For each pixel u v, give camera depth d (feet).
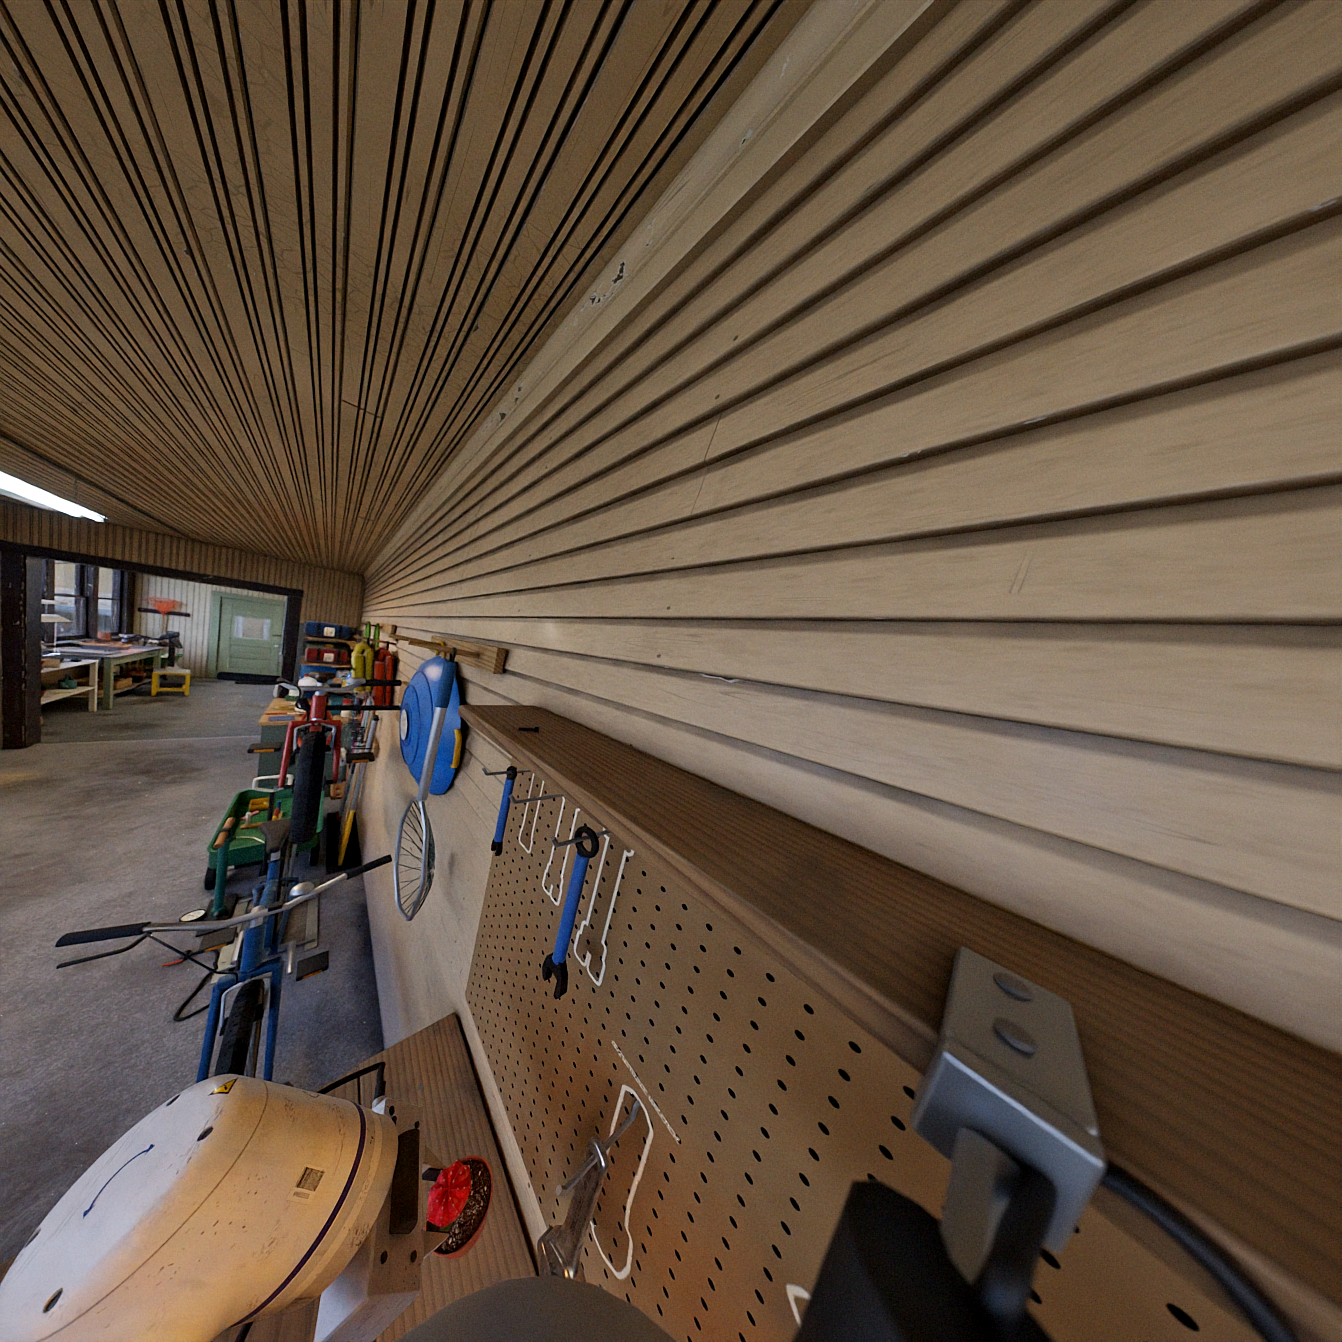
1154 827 0.481
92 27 1.073
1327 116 0.441
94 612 15.591
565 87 1.065
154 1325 0.594
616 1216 1.020
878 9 0.826
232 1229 0.671
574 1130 1.195
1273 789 0.430
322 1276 0.775
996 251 0.648
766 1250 0.712
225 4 0.998
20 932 4.606
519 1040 1.524
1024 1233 0.222
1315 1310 0.207
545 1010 1.393
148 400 3.128
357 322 2.007
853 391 0.816
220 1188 0.672
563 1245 0.935
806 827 0.775
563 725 1.460
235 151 1.319
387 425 3.011
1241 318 0.467
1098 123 0.587
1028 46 0.647
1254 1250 0.224
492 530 2.718
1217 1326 0.374
